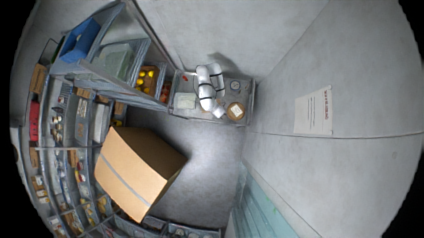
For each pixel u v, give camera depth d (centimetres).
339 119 31.3
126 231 106.8
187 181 182.1
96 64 71.1
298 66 64.3
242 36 73.3
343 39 26.9
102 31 36.1
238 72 127.7
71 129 96.2
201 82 77.2
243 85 123.8
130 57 68.2
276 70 99.5
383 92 12.1
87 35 29.6
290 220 38.6
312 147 44.5
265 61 97.6
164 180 99.2
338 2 22.3
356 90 23.7
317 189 32.6
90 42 32.9
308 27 49.9
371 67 16.1
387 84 10.3
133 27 66.6
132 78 71.3
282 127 78.6
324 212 22.9
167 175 108.2
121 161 101.4
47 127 49.5
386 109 10.9
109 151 102.9
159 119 201.6
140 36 78.1
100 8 39.8
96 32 34.4
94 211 78.5
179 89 123.4
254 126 148.8
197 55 104.8
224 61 109.8
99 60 76.2
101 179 95.1
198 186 180.5
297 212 37.5
